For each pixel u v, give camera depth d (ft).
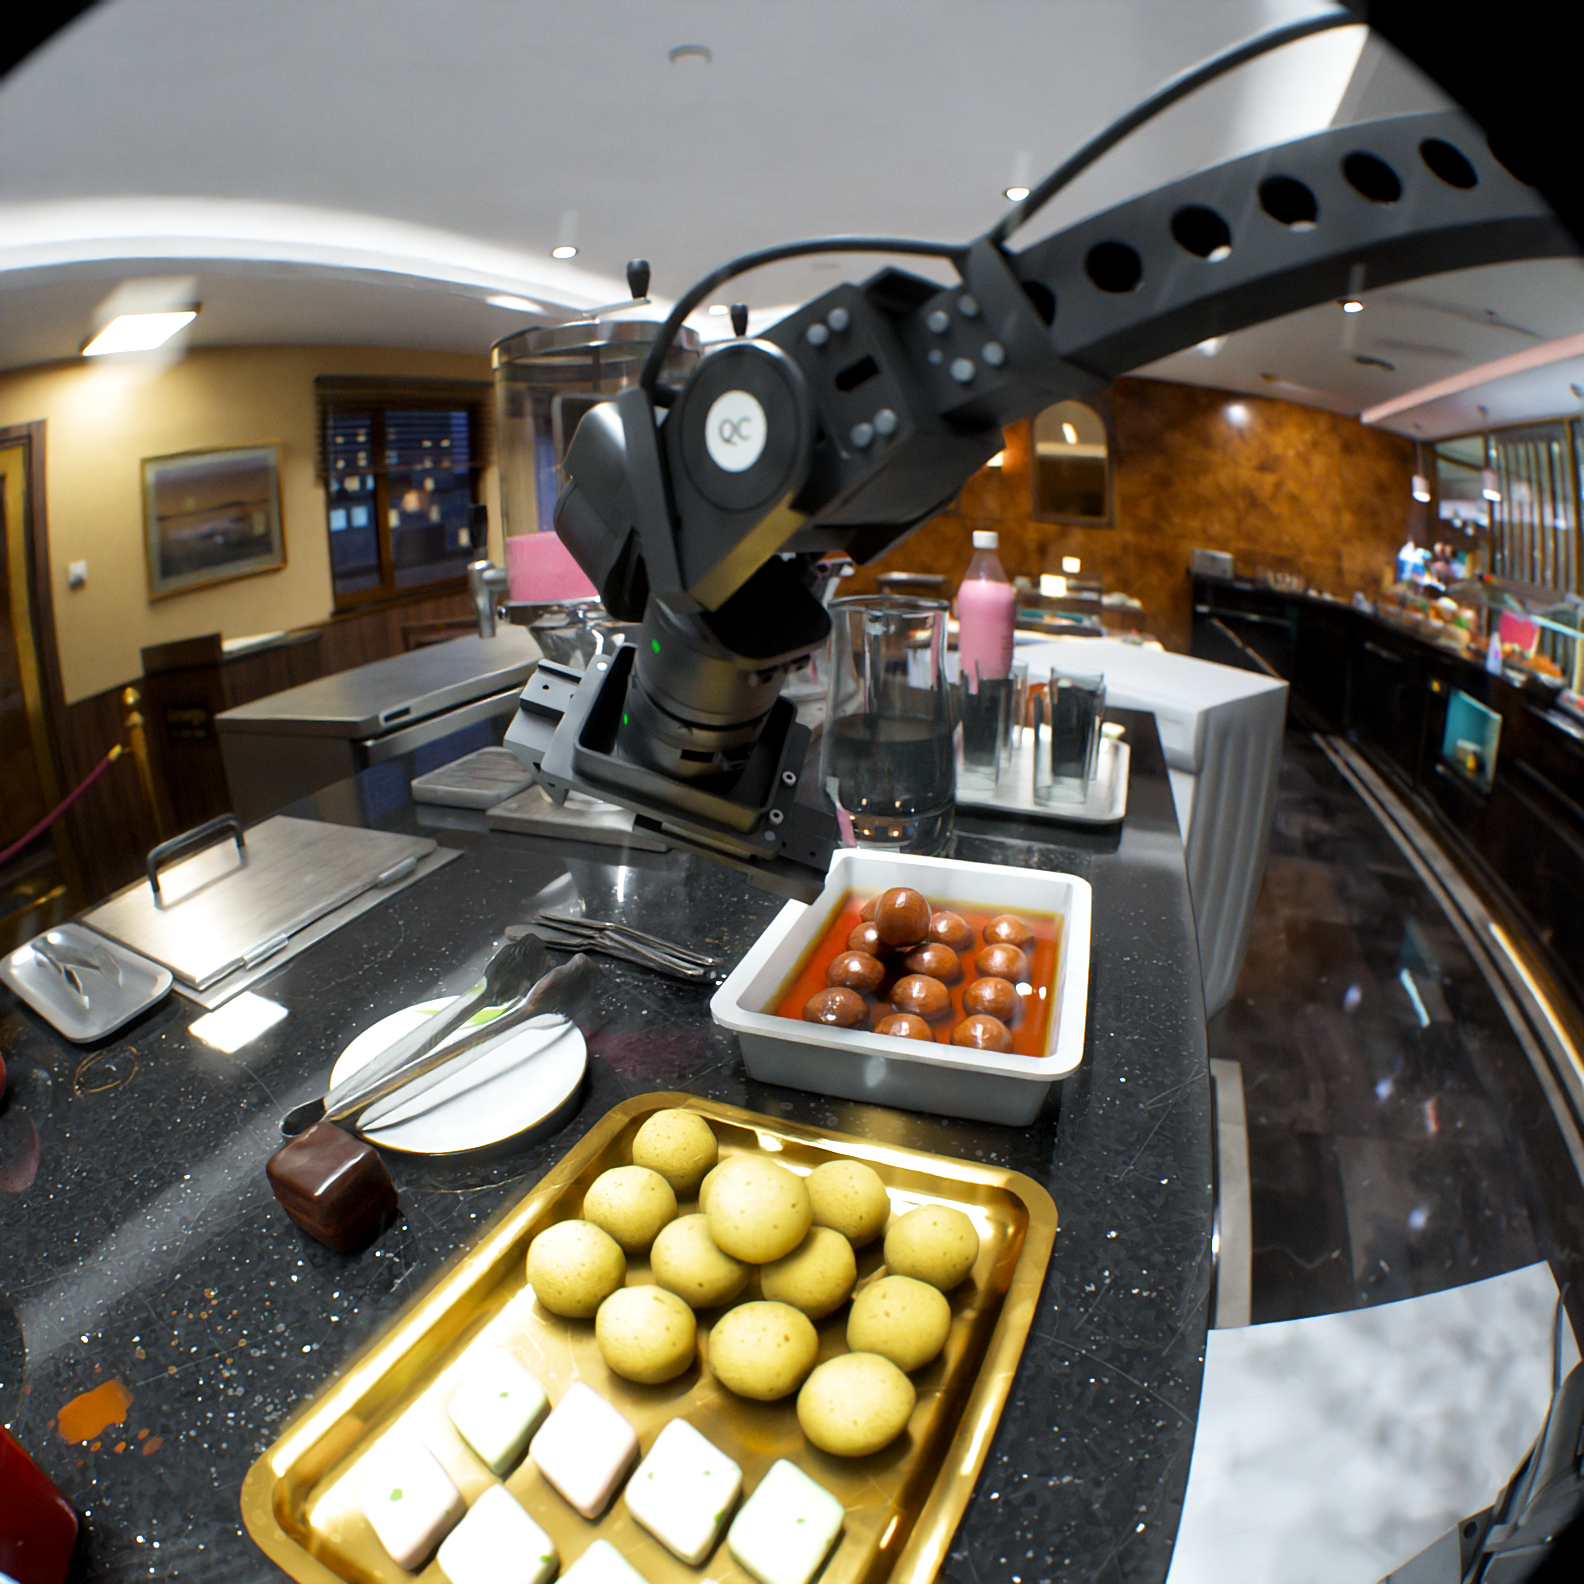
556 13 3.404
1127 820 2.579
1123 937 1.880
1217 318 0.441
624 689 1.243
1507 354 4.728
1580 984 4.685
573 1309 0.965
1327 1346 0.973
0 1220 1.009
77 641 8.216
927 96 5.001
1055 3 2.759
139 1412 0.743
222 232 6.056
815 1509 0.681
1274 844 9.715
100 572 8.281
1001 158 6.283
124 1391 0.768
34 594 7.367
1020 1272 0.969
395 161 5.740
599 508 0.955
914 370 0.615
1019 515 17.788
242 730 5.551
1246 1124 5.082
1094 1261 1.027
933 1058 1.260
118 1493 0.602
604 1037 1.649
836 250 0.532
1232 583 15.104
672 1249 0.993
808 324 0.629
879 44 4.045
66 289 4.560
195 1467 0.689
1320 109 2.698
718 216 9.039
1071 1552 0.610
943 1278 0.968
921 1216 1.006
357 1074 1.361
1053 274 0.486
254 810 5.842
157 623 9.400
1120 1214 1.102
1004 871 1.866
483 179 6.803
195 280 6.020
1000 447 0.682
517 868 2.445
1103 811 2.616
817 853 1.259
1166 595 16.936
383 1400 0.829
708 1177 1.137
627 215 8.775
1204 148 4.563
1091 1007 1.626
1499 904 7.036
